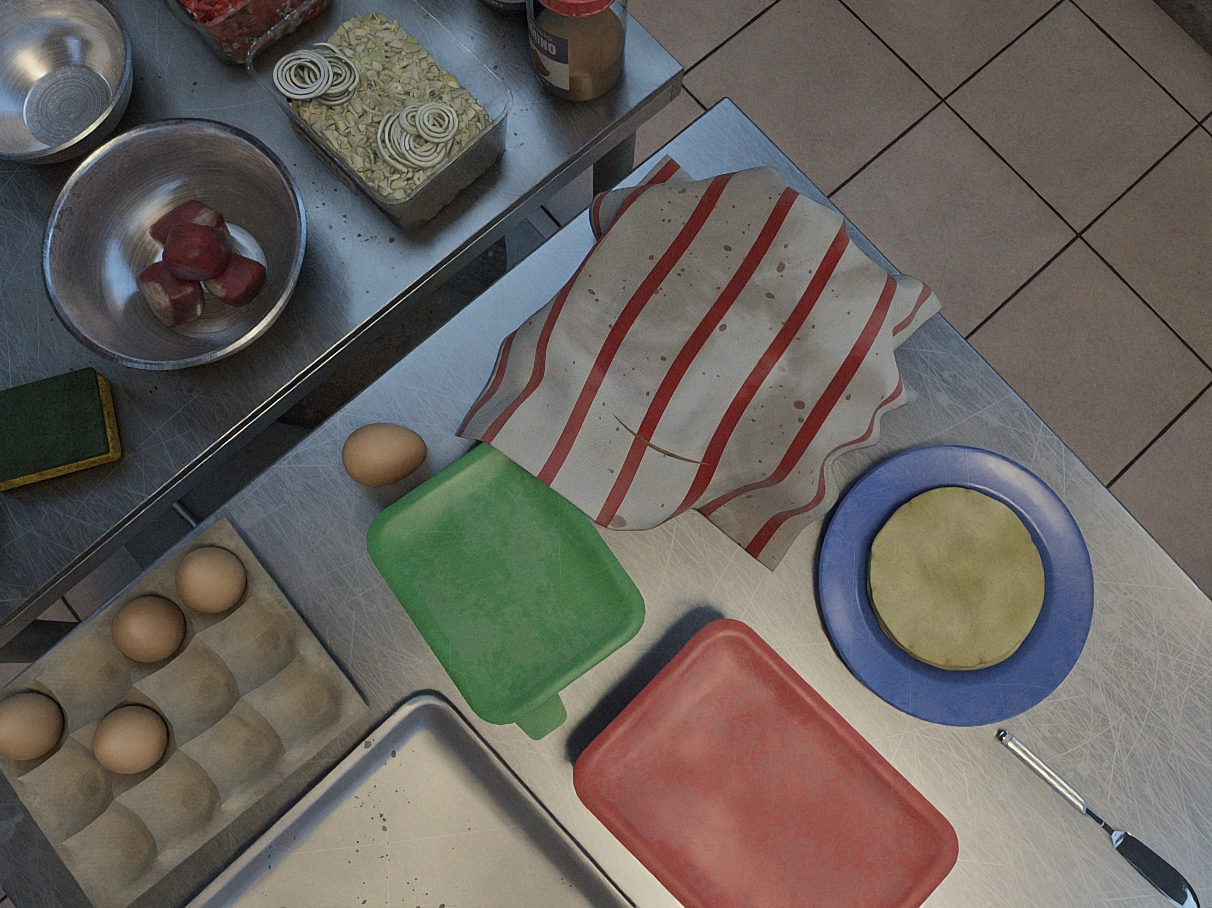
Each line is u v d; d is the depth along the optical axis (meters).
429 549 0.641
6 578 0.715
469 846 0.665
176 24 0.801
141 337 0.731
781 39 1.785
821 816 0.604
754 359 0.659
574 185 1.724
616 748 0.609
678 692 0.616
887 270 0.748
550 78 0.763
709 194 0.672
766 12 1.795
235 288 0.720
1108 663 0.696
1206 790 0.680
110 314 0.728
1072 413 1.661
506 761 0.677
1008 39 1.793
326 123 0.743
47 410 0.708
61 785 0.658
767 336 0.662
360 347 0.786
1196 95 1.780
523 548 0.642
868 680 0.675
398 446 0.679
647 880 0.664
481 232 0.776
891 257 1.708
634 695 0.687
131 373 0.745
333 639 0.691
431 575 0.637
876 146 1.748
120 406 0.740
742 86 1.765
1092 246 1.719
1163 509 1.633
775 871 0.597
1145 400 1.668
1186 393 1.671
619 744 0.610
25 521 0.723
